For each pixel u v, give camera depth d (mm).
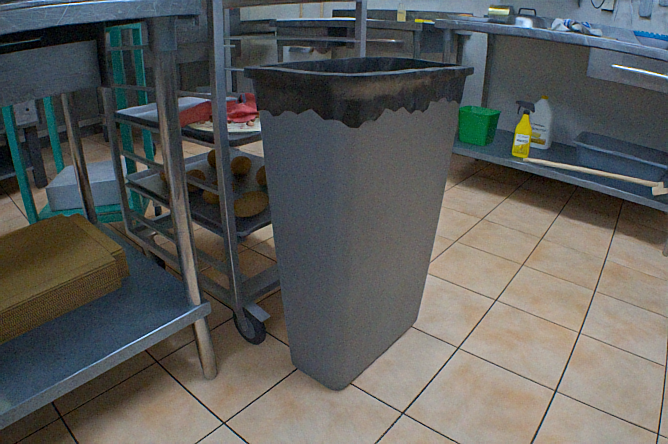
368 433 934
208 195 1190
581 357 1149
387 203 880
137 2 587
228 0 1059
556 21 1784
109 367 785
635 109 2145
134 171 1423
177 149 782
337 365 992
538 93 2494
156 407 964
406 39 2206
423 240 1106
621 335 1230
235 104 1207
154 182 1389
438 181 1052
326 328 944
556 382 1065
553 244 1794
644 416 928
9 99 644
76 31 816
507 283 1512
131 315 898
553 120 2230
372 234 875
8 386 666
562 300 1413
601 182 1833
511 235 1863
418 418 975
